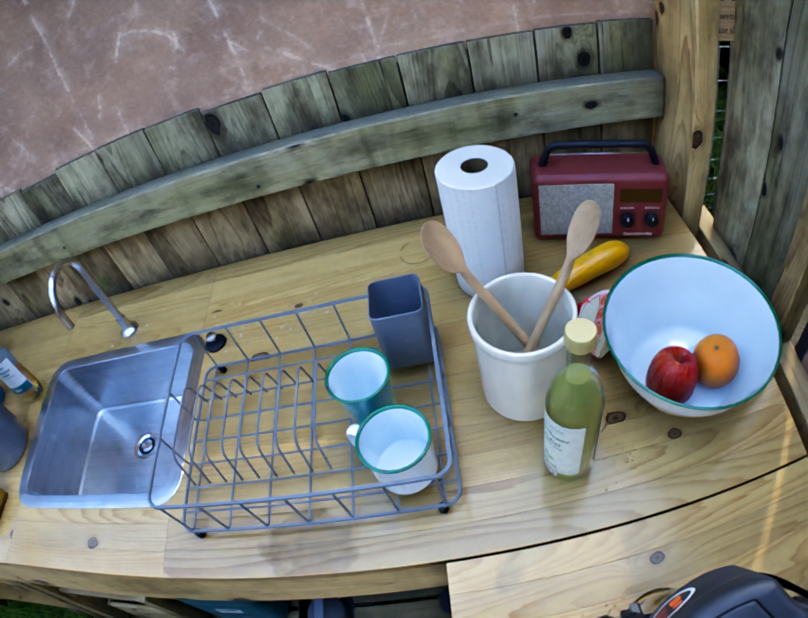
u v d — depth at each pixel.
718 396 0.640
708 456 0.591
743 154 0.711
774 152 0.613
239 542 0.664
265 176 0.898
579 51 0.794
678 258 0.687
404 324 0.708
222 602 1.133
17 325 1.163
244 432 0.789
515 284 0.673
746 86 0.631
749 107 0.644
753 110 0.635
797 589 0.123
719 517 0.532
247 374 0.867
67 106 0.806
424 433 0.660
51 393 0.948
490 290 0.669
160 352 0.965
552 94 0.814
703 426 0.621
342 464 0.717
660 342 0.724
